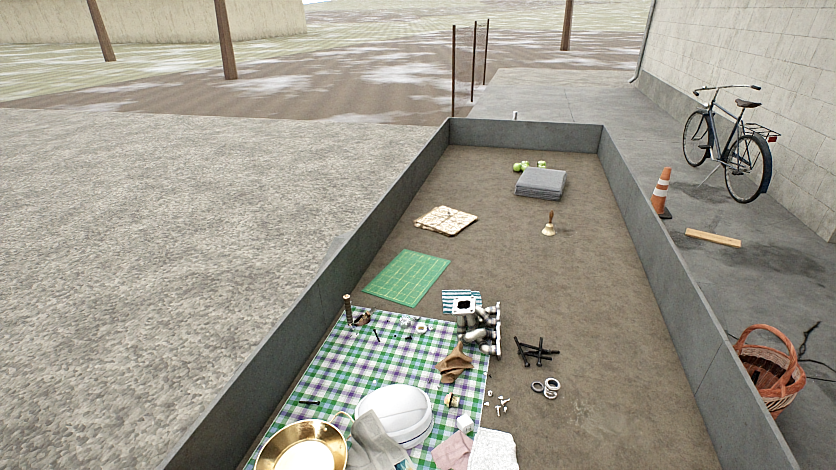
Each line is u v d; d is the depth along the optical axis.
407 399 1.269
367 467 1.213
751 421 1.079
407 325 1.739
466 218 2.613
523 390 1.452
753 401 1.082
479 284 2.017
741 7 5.120
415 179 2.953
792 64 3.983
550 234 2.432
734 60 5.164
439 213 2.684
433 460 1.230
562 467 1.203
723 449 1.192
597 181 3.180
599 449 1.250
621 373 1.509
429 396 1.436
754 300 2.658
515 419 1.349
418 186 3.067
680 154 5.319
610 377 1.494
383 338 1.695
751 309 2.580
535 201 2.870
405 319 1.770
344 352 1.629
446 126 3.888
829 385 2.045
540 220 2.612
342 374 1.530
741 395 1.139
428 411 1.294
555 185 2.902
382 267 2.166
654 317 1.778
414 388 1.327
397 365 1.565
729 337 2.365
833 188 3.283
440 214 2.674
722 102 5.370
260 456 1.200
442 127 3.704
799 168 3.724
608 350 1.613
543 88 9.860
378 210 2.230
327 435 1.282
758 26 4.677
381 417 1.231
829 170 3.349
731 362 1.209
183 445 0.992
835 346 2.280
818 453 1.732
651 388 1.446
